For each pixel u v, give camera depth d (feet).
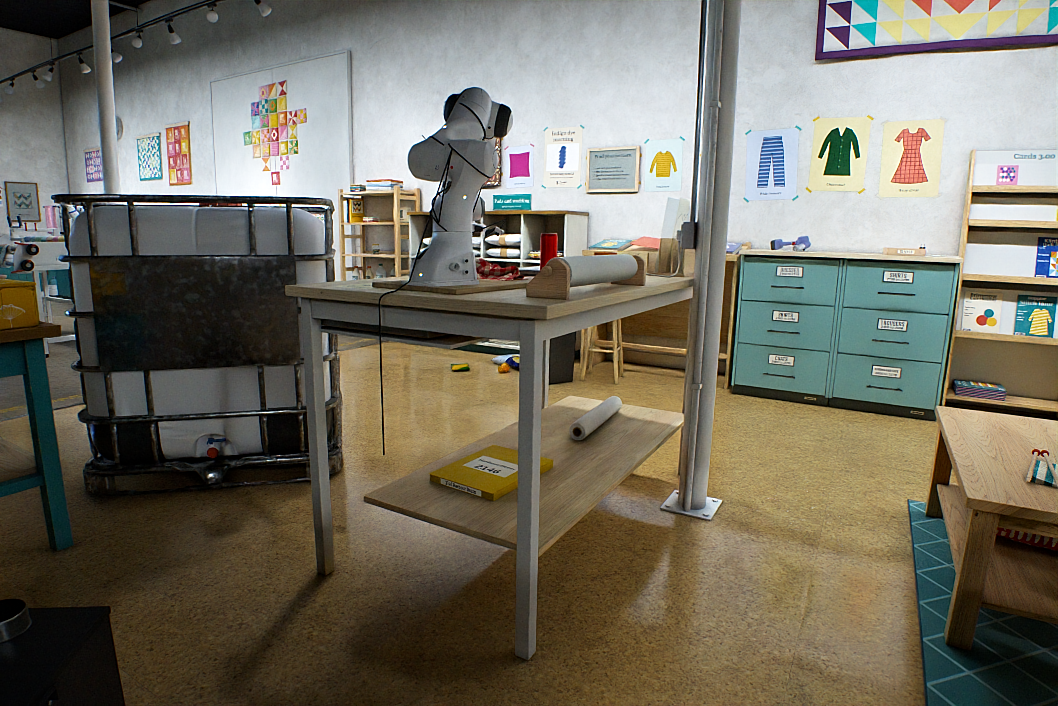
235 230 7.655
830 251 13.957
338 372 10.380
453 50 18.271
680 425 8.249
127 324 7.372
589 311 5.230
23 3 25.396
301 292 5.510
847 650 5.039
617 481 6.291
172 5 25.001
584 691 4.585
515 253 16.829
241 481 8.390
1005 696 4.415
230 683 4.555
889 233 13.278
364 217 19.861
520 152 17.662
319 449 5.866
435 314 4.857
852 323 12.121
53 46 30.419
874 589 5.952
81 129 30.456
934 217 12.784
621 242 15.433
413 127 19.486
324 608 5.564
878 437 10.709
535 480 4.665
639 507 7.828
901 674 4.728
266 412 8.072
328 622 5.359
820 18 13.117
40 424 6.098
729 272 15.111
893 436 10.770
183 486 8.161
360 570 6.229
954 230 12.631
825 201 13.841
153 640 5.005
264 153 23.072
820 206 13.912
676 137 15.340
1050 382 12.076
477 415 11.746
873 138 13.134
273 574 6.100
